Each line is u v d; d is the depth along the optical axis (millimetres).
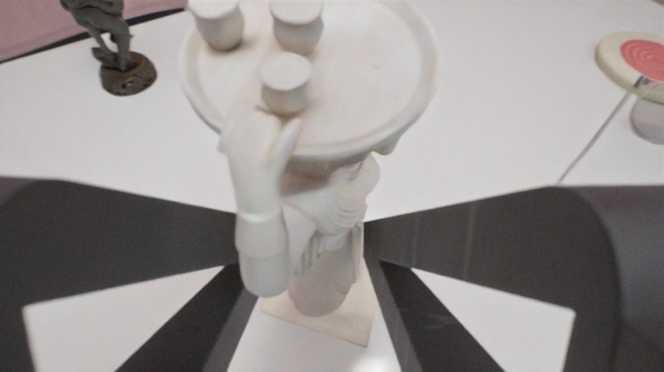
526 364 176
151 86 289
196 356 56
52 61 306
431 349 58
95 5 229
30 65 302
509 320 188
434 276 201
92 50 262
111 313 186
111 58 267
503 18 358
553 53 326
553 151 257
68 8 232
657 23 362
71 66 302
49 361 172
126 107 274
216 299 68
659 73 298
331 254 87
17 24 296
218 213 57
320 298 111
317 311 128
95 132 259
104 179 235
